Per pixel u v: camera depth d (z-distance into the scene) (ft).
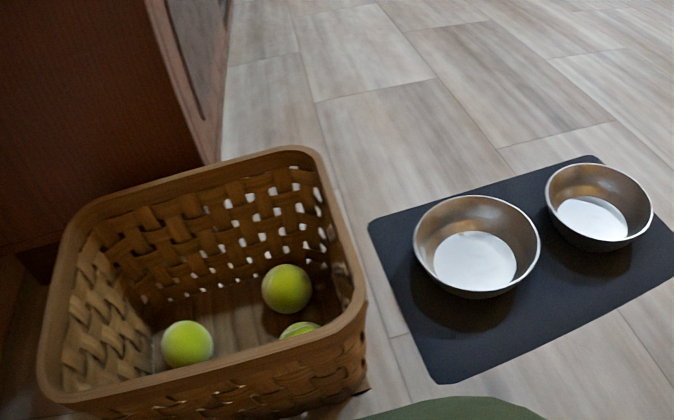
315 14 4.599
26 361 1.482
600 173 2.315
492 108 3.081
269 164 1.674
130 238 1.577
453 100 3.161
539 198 2.367
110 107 1.368
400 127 2.903
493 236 2.147
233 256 1.842
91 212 1.415
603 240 1.897
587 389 1.562
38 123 1.262
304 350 1.073
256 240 1.859
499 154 2.684
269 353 1.023
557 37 4.081
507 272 1.980
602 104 3.146
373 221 2.256
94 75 1.272
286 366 1.120
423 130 2.876
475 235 2.153
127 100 1.384
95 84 1.292
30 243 1.523
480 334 1.754
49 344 0.973
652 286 1.918
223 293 1.874
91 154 1.438
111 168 1.512
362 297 1.163
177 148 1.591
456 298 1.891
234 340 1.699
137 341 1.533
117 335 1.394
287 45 3.973
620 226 2.184
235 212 1.732
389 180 2.504
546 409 1.509
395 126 2.912
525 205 2.327
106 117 1.383
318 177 1.600
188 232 1.684
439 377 1.619
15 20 1.019
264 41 4.078
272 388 1.203
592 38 4.099
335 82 3.384
